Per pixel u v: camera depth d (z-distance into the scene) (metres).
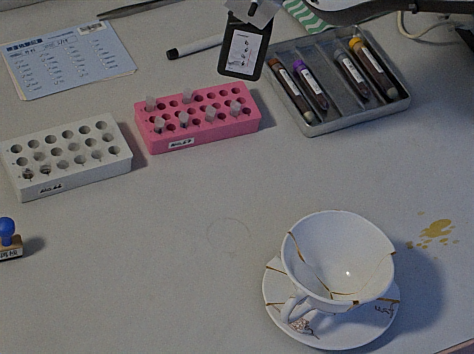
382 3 1.043
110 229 1.375
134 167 1.442
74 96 1.503
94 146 1.417
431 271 1.409
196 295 1.334
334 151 1.510
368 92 1.568
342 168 1.494
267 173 1.469
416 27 1.691
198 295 1.335
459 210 1.478
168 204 1.413
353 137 1.531
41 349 1.255
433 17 1.711
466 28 1.626
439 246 1.435
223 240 1.391
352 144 1.523
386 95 1.586
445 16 1.631
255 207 1.431
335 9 1.063
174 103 1.492
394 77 1.587
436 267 1.414
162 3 1.635
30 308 1.287
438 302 1.380
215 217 1.412
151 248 1.367
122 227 1.380
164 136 1.446
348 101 1.568
